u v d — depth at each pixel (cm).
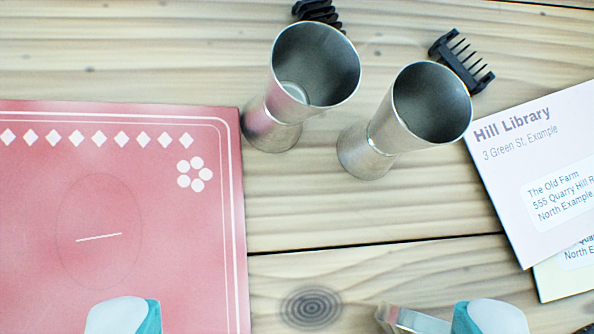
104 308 11.1
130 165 33.2
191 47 36.6
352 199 37.1
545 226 39.6
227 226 33.9
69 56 34.3
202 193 34.0
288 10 39.2
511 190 39.5
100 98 34.2
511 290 38.7
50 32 34.3
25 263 30.4
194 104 35.7
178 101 35.5
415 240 38.4
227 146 35.1
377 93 39.5
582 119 43.0
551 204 40.2
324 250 35.8
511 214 39.0
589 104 43.6
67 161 32.3
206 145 34.7
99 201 32.2
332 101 30.9
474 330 10.8
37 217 31.1
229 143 35.2
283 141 35.2
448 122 32.1
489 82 39.9
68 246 31.2
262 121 33.9
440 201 38.8
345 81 30.5
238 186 34.7
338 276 35.6
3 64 33.0
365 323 35.3
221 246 33.5
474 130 39.8
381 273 36.4
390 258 36.8
